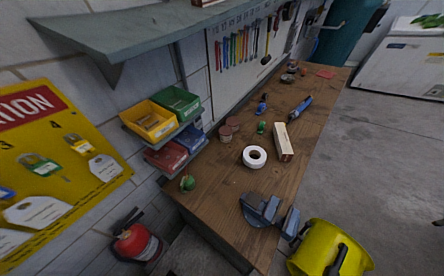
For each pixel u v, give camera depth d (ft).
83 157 1.915
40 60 1.433
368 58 9.559
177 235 5.219
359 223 5.528
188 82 2.770
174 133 2.051
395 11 9.849
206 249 5.027
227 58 3.204
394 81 9.480
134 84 2.042
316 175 6.599
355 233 5.348
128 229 2.769
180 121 2.150
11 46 1.329
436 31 8.073
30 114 1.485
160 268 4.808
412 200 6.068
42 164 1.605
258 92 5.533
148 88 2.211
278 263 4.824
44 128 1.579
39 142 1.598
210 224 2.823
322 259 3.876
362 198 6.042
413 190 6.294
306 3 6.153
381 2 7.078
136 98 2.134
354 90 10.486
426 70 8.798
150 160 2.532
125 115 2.044
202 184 3.303
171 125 1.975
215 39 2.834
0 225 1.703
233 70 3.742
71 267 2.545
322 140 7.819
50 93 1.512
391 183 6.437
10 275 2.015
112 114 1.984
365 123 8.534
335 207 5.814
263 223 2.707
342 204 5.886
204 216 2.907
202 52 2.764
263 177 3.389
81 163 1.928
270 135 4.185
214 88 3.401
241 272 4.244
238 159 3.697
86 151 1.815
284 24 5.150
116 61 1.075
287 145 3.579
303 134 4.193
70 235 2.287
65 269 2.485
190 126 2.895
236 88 4.243
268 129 4.333
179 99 2.492
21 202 1.659
